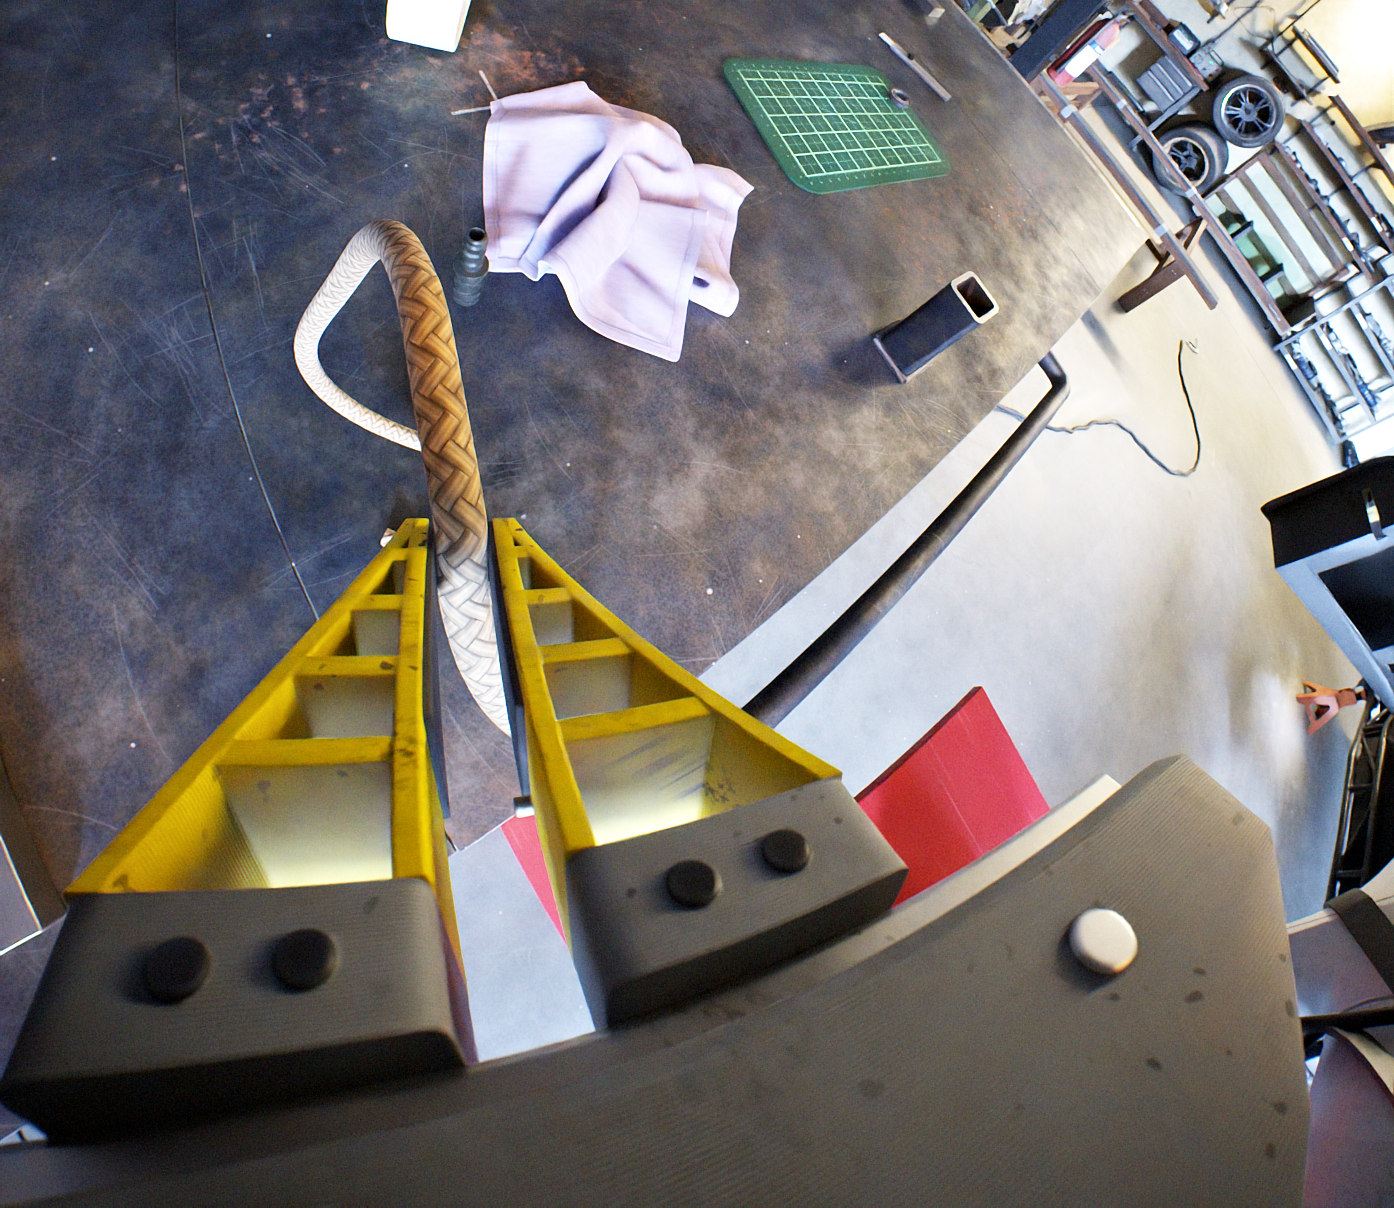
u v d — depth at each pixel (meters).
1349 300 4.247
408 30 0.350
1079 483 2.120
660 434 0.348
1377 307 4.484
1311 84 4.436
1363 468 1.208
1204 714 1.795
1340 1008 0.123
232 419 0.213
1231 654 2.080
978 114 0.882
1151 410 2.743
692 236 0.421
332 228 0.291
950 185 0.708
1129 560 2.040
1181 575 2.174
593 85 0.473
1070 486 2.082
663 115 0.500
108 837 0.097
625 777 0.054
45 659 0.114
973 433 1.951
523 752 0.054
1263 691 2.067
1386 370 4.520
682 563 0.312
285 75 0.313
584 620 0.074
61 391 0.162
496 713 0.093
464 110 0.387
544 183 0.391
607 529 0.299
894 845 0.346
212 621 0.167
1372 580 1.337
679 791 0.058
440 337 0.090
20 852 0.071
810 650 0.373
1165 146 4.898
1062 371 0.720
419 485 0.256
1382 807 1.307
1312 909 1.459
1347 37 4.115
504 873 0.693
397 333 0.287
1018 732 1.388
